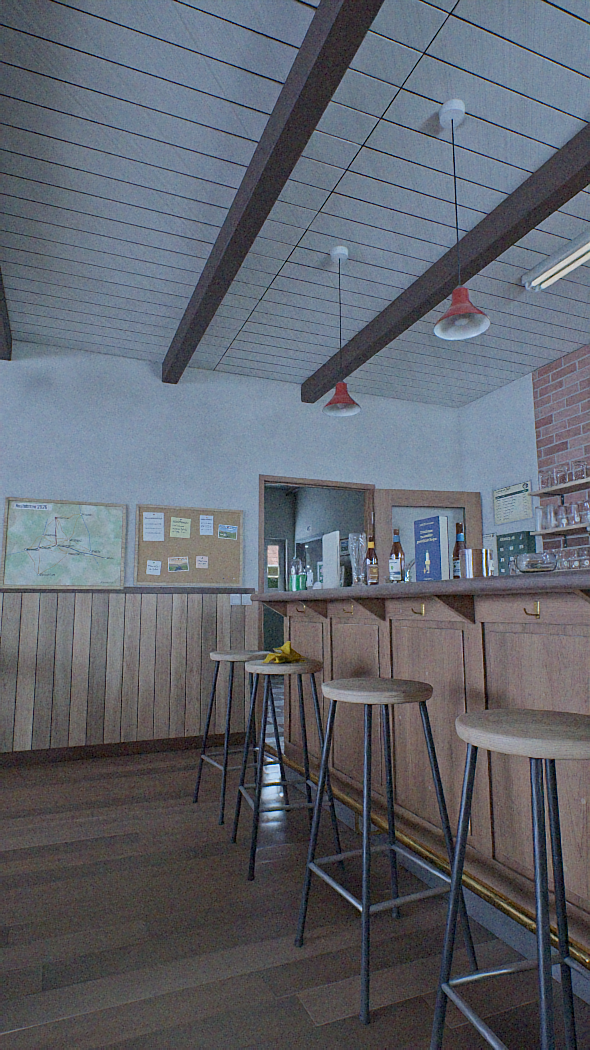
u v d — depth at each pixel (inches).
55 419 162.20
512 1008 57.79
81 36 75.45
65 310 144.79
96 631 159.09
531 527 180.38
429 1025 55.50
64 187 102.49
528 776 67.52
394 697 63.23
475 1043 53.16
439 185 102.29
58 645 155.06
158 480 170.89
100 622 159.77
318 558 360.64
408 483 204.02
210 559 173.23
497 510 194.41
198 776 119.92
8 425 157.42
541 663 66.54
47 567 156.06
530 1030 54.77
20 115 87.51
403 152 94.83
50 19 73.26
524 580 57.78
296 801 119.89
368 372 183.46
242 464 181.48
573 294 137.99
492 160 96.57
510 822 69.78
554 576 54.35
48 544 156.90
